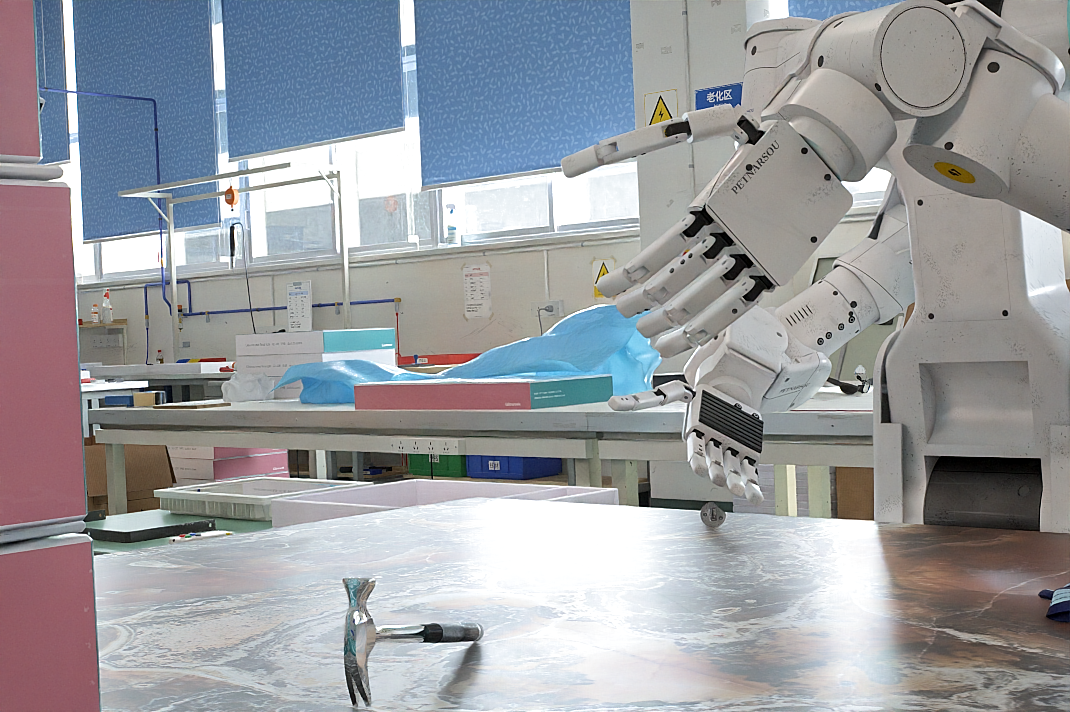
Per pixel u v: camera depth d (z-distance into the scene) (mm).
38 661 352
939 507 1435
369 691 780
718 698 769
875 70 957
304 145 9095
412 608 1062
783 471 4705
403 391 4436
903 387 1453
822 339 1680
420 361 8059
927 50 970
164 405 5249
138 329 10472
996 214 1361
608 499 2572
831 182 977
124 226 10436
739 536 1348
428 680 838
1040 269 1383
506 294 8114
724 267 967
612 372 4646
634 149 964
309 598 1122
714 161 6809
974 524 1409
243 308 9664
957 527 1343
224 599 1133
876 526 1373
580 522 1495
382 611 1055
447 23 8246
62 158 10936
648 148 963
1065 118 1003
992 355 1386
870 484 6053
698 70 6846
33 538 354
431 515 1608
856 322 1693
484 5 8055
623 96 7451
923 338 1430
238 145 9537
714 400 1540
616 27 7461
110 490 5530
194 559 1353
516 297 8066
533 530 1451
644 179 7080
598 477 4010
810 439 3530
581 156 980
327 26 8915
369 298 8852
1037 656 829
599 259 7670
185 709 794
